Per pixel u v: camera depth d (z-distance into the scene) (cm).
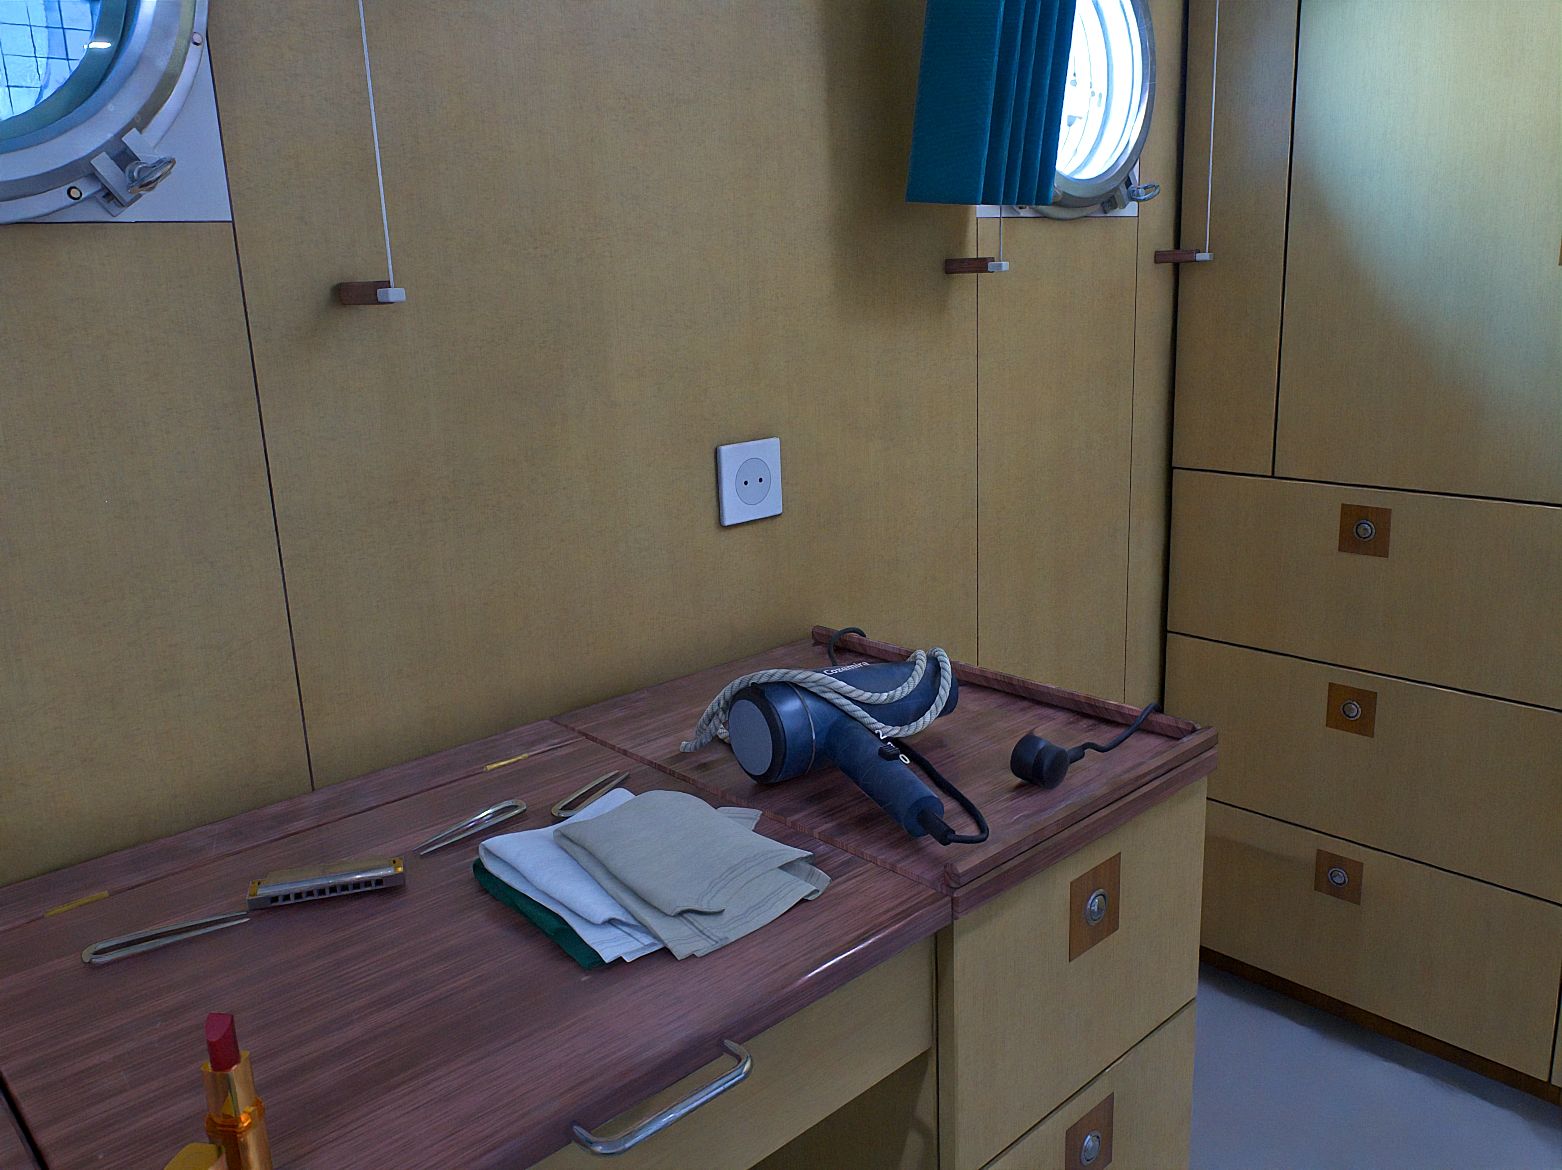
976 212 151.7
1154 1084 108.4
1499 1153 163.9
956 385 154.1
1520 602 157.3
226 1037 56.1
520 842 85.2
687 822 88.5
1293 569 178.5
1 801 89.2
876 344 143.3
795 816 95.6
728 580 133.3
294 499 100.2
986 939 87.3
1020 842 87.2
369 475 104.2
